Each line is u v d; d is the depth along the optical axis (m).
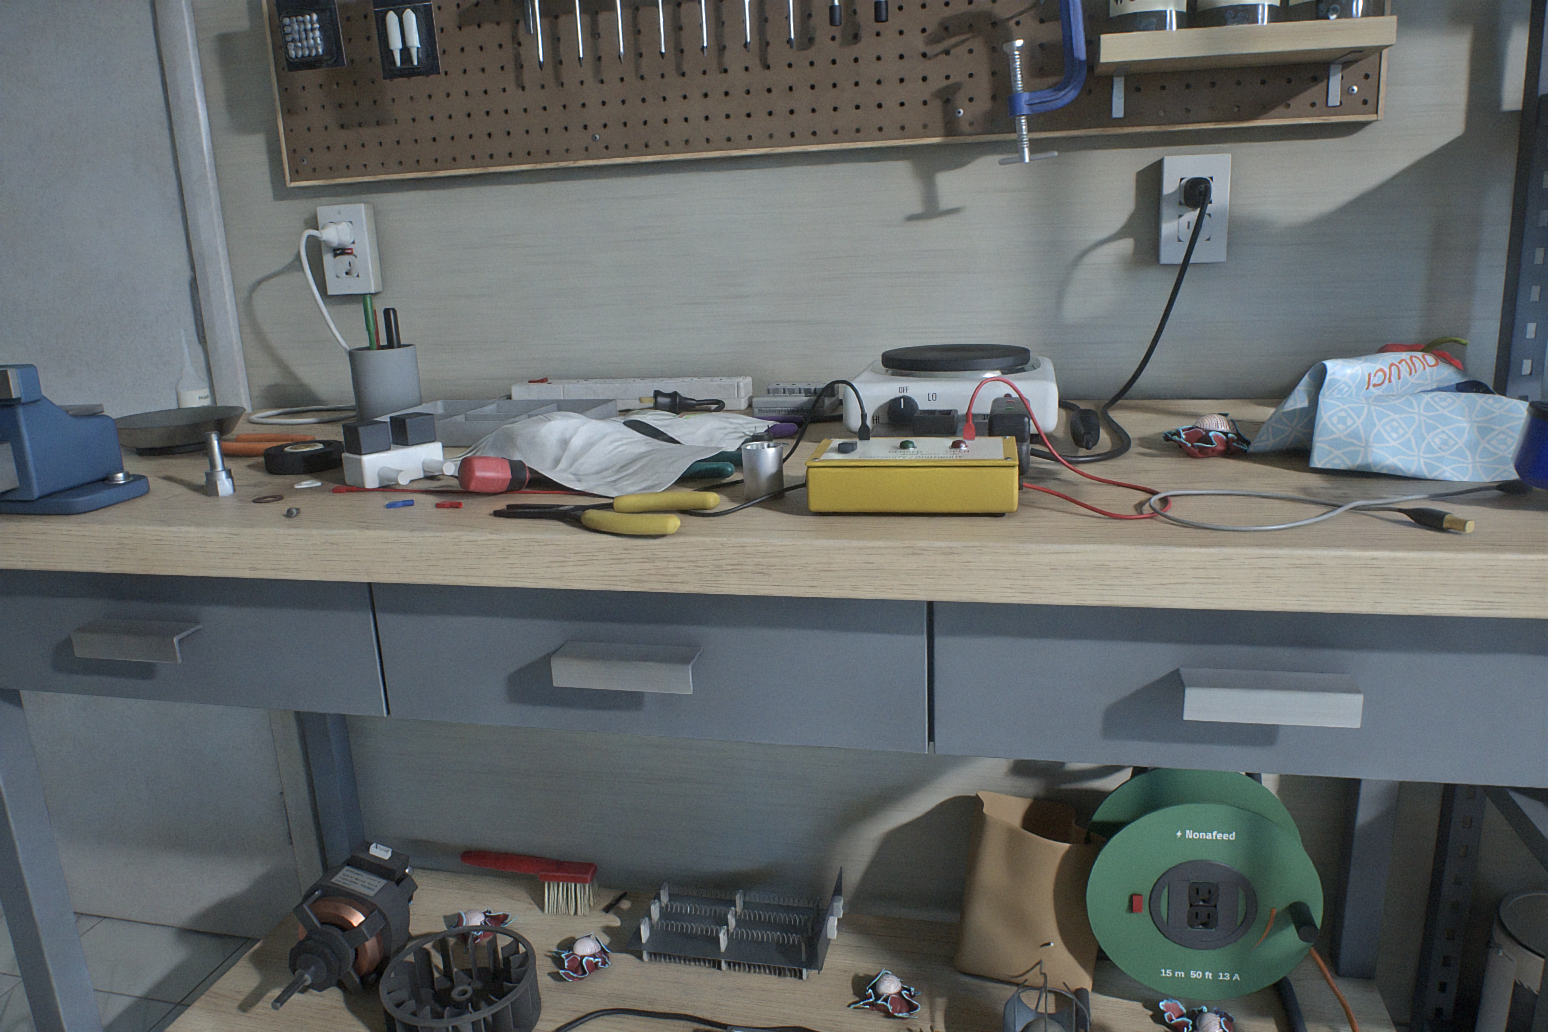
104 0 1.434
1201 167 1.161
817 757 1.473
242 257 1.481
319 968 1.300
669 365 1.380
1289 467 0.880
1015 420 0.877
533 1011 1.310
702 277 1.342
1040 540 0.709
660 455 0.959
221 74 1.420
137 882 1.834
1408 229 1.152
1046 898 1.262
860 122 1.229
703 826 1.541
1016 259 1.253
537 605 0.848
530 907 1.526
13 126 1.515
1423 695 0.712
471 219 1.391
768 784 1.500
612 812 1.570
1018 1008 1.224
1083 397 1.275
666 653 0.815
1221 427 0.938
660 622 0.827
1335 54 1.051
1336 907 1.316
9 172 1.536
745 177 1.300
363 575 0.824
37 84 1.489
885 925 1.451
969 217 1.253
